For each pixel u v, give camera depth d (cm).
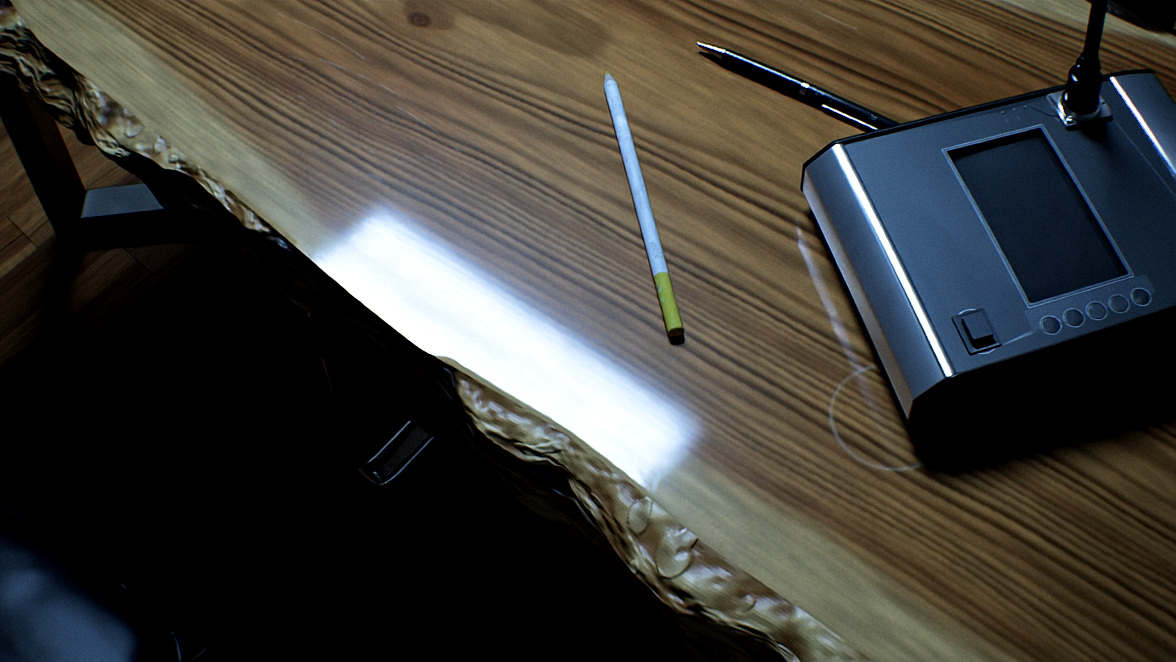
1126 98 71.0
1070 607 59.1
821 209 70.6
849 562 61.2
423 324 70.4
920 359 63.1
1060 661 57.5
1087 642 57.9
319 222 75.0
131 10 87.9
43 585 96.5
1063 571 60.2
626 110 79.3
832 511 62.9
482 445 67.8
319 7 86.6
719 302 70.6
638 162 75.9
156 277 173.2
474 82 81.4
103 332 167.9
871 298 66.2
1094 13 65.0
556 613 142.8
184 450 156.7
